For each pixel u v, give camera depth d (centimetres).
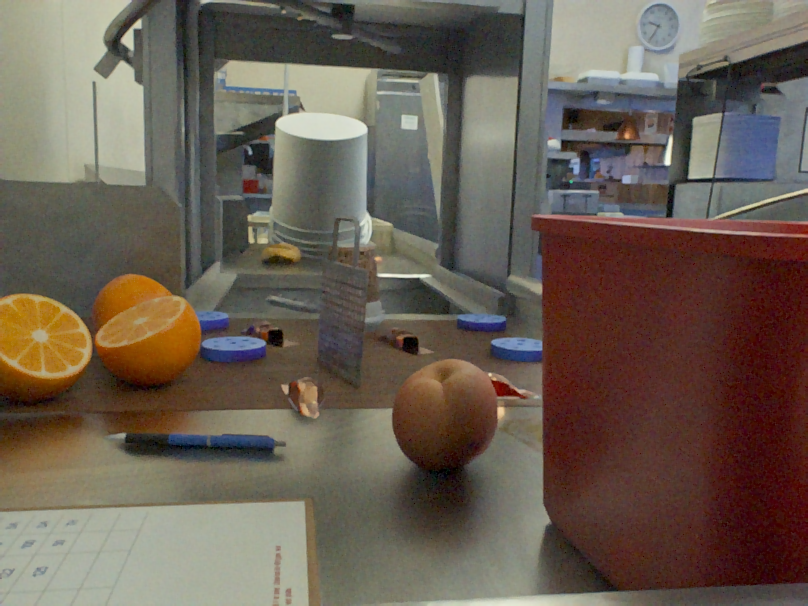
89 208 110.6
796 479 27.7
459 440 51.5
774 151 208.9
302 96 459.1
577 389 40.0
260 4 142.0
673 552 32.1
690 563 30.9
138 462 54.2
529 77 120.7
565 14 476.3
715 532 29.4
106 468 52.9
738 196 194.9
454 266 184.0
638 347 33.7
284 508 46.3
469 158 169.7
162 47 111.5
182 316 72.2
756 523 28.3
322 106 461.9
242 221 231.8
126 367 70.5
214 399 70.7
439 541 43.4
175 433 57.9
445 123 180.0
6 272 110.2
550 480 44.3
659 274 31.7
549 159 489.4
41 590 36.3
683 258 29.9
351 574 39.3
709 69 208.6
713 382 28.8
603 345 36.8
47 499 47.4
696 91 227.3
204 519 44.5
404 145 414.0
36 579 37.3
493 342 95.3
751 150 206.8
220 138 406.8
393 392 75.4
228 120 343.3
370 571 39.7
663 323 31.6
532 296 111.7
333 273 82.7
